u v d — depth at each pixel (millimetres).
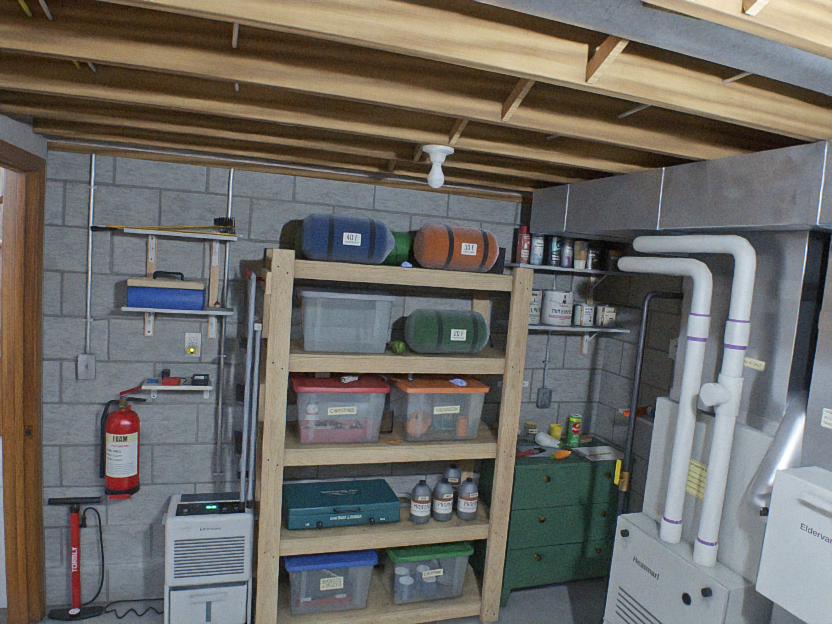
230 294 2771
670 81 1271
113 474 2541
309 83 1415
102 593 2735
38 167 2323
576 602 3095
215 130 2102
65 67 1583
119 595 2761
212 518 2509
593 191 2398
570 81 1193
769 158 1592
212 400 2800
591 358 3467
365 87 1459
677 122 1773
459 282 2637
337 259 2527
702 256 2010
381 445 2629
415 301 3072
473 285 2661
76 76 1595
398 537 2690
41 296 2444
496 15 1124
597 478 3080
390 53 1469
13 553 2474
